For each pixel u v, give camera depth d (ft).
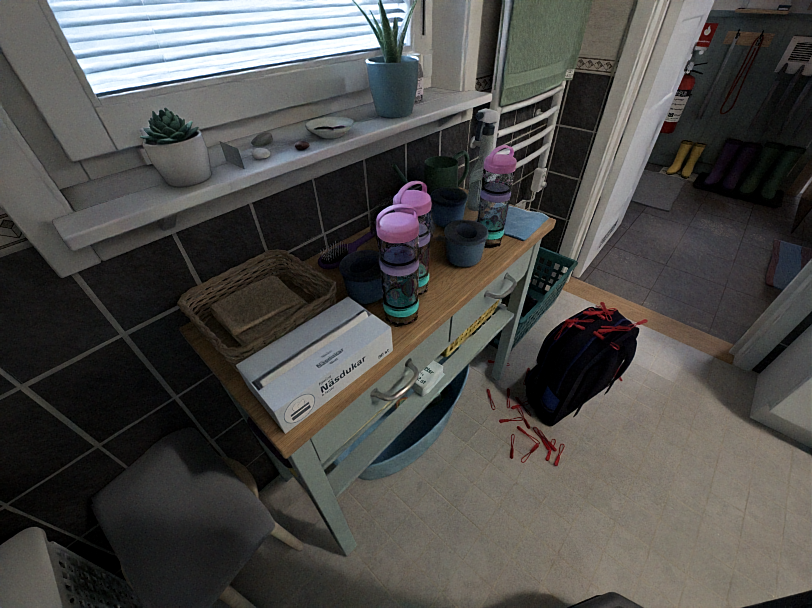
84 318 1.872
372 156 2.876
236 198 2.165
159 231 1.927
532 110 4.517
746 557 3.264
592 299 6.029
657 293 6.133
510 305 3.943
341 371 1.815
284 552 3.408
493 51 3.411
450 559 3.338
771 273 6.439
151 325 2.159
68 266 1.690
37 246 1.571
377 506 3.704
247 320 2.070
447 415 3.975
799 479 3.768
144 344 2.178
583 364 3.575
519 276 3.432
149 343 2.199
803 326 4.193
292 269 2.511
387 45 2.347
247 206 2.279
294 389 1.669
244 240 2.371
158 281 2.075
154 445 2.507
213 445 2.996
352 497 3.776
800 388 3.628
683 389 4.673
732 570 3.195
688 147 9.522
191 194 1.719
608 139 4.592
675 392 4.642
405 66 2.376
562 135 4.991
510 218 3.230
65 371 1.913
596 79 4.375
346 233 3.050
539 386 4.240
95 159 1.870
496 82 3.284
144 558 2.020
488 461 4.034
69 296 1.778
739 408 4.436
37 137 1.671
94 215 1.571
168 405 2.495
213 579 1.982
